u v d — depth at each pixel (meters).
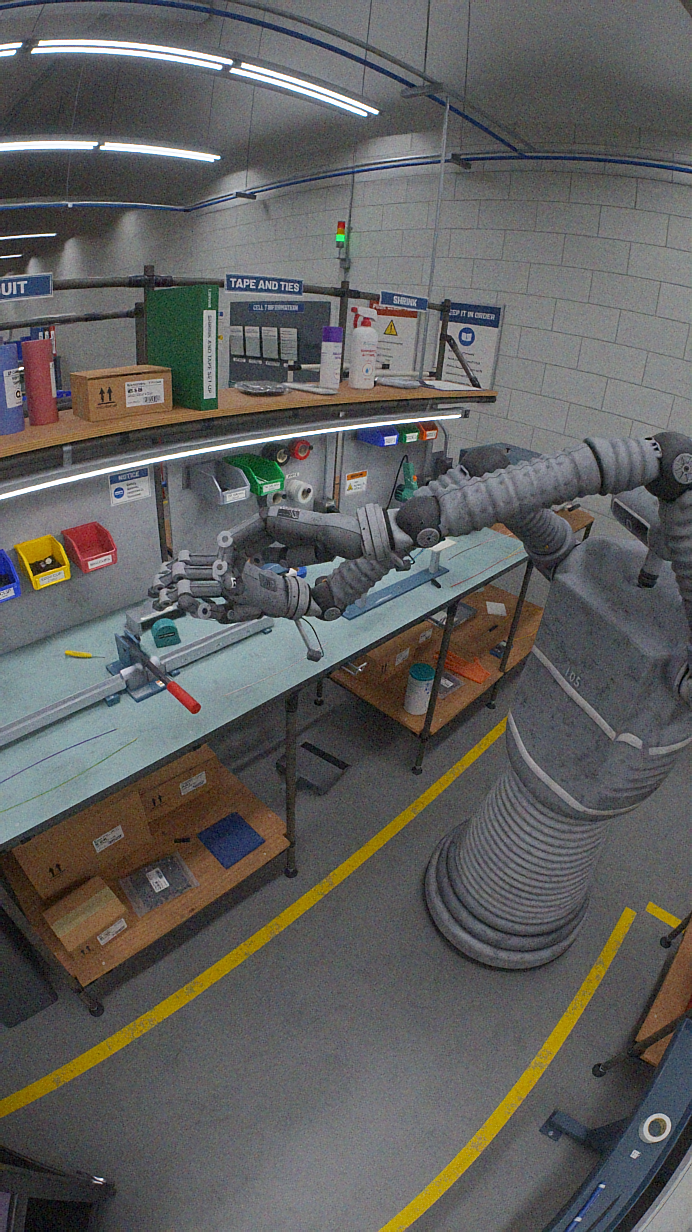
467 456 0.965
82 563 1.227
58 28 2.663
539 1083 1.167
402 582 1.769
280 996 1.401
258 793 2.093
